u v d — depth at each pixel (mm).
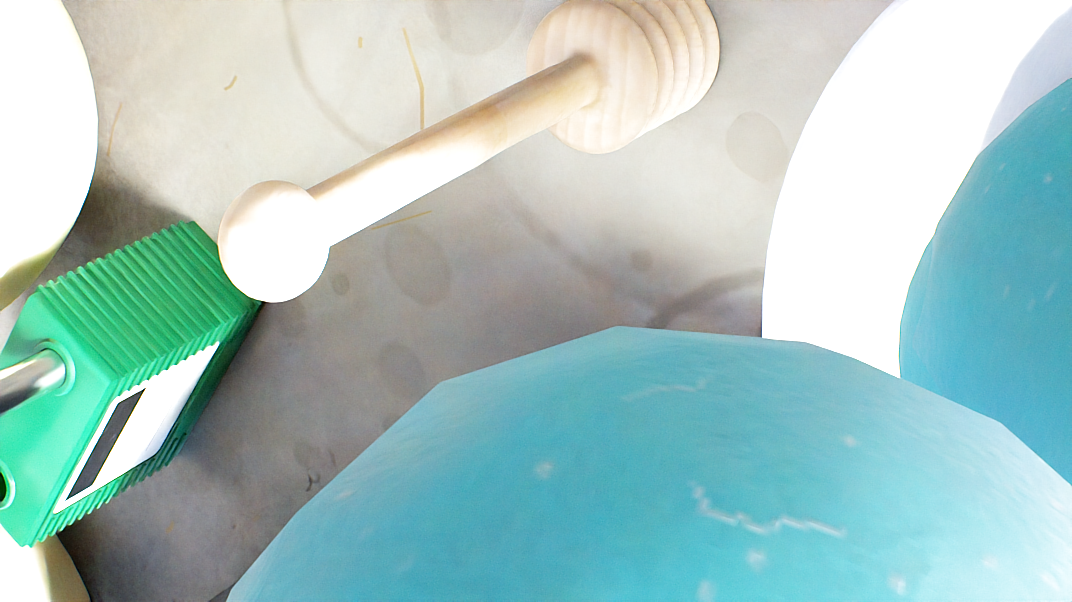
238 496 397
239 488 397
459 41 353
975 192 85
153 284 368
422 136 275
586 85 308
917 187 233
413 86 359
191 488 402
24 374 340
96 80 389
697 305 345
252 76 373
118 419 360
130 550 413
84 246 399
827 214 218
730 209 338
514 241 357
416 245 366
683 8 325
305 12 365
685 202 342
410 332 371
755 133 333
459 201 360
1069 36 252
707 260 342
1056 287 79
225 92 376
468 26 351
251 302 379
